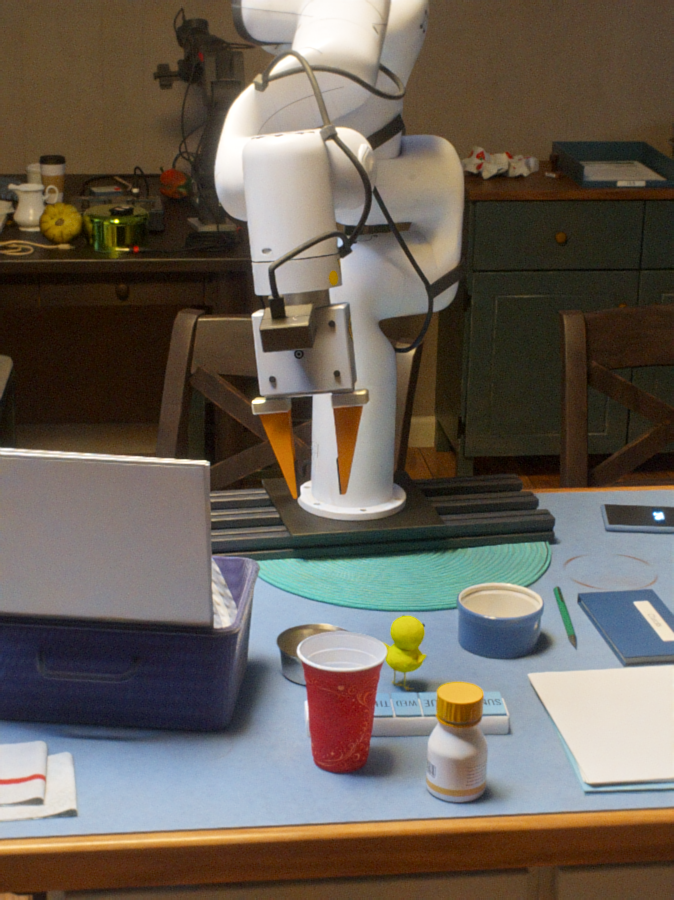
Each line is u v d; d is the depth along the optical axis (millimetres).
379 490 2188
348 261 2091
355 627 2000
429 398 5276
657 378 4922
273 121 1779
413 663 1846
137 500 1664
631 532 2268
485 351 4837
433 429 5294
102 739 1758
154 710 1768
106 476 1653
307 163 1601
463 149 5052
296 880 1652
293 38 1873
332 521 2170
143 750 1740
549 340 4849
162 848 1595
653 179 4840
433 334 5215
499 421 4906
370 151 1692
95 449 5188
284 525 2212
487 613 2004
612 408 4934
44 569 1714
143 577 1709
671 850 1660
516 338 4836
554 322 4834
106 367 5128
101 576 1713
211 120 4148
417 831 1623
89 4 4805
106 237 4125
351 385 1638
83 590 1723
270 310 1562
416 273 2120
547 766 1729
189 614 1728
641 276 4823
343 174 1648
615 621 2000
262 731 1779
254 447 2803
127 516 1674
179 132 4941
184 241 4246
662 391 4936
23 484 1665
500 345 4837
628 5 4979
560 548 2216
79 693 1768
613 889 1690
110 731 1773
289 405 1665
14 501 1676
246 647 1866
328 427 2161
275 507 2217
